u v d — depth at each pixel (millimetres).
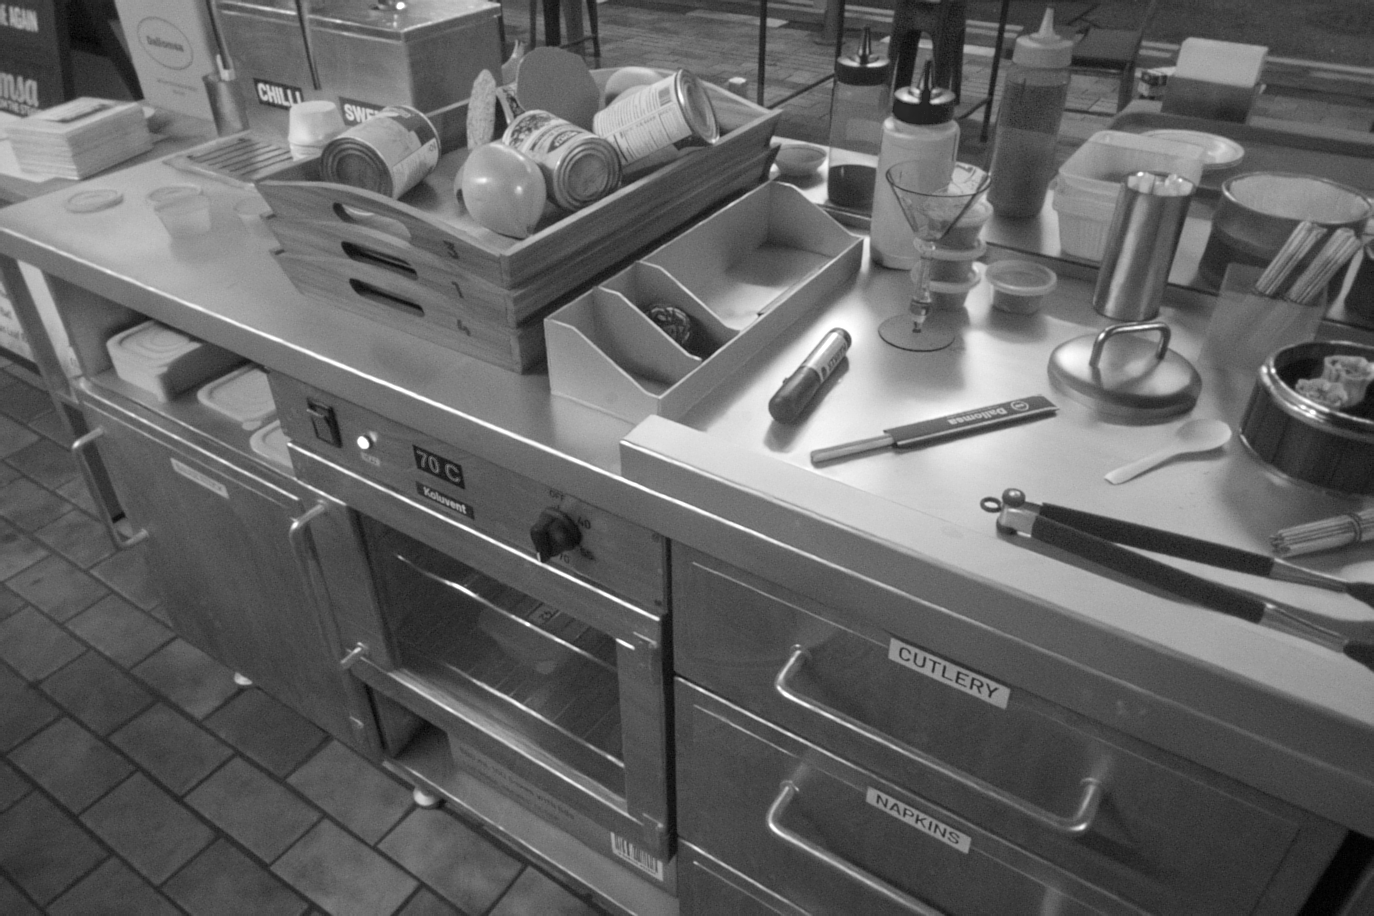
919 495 740
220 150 1360
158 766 1582
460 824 1491
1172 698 579
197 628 1532
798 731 822
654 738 944
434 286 878
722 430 812
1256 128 1594
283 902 1395
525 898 1394
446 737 1436
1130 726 605
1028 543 695
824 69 4840
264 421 1253
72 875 1430
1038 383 865
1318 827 589
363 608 1161
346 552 1115
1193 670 562
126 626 1832
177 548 1412
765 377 878
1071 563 677
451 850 1456
